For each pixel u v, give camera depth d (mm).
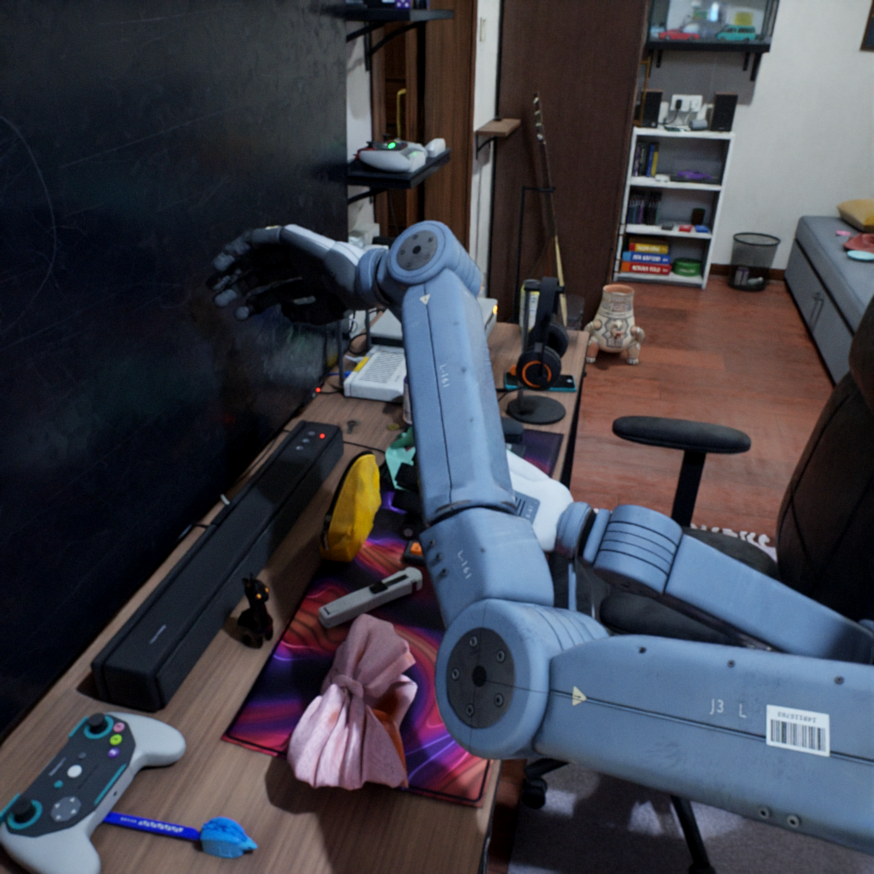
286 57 1129
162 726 810
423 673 921
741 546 1544
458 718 549
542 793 1507
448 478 652
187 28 877
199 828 747
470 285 795
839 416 1275
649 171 4281
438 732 846
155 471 967
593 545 818
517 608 543
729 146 4017
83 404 808
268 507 1112
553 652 523
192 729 848
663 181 4183
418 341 728
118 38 766
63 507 804
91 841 733
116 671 841
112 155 787
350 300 839
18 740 832
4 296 677
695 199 4442
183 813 760
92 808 720
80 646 876
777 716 394
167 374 957
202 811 762
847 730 368
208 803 770
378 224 1829
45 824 705
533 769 1495
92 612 885
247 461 1233
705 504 2484
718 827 1497
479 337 745
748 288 4348
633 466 2682
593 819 1507
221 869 712
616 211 3363
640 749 446
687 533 1578
